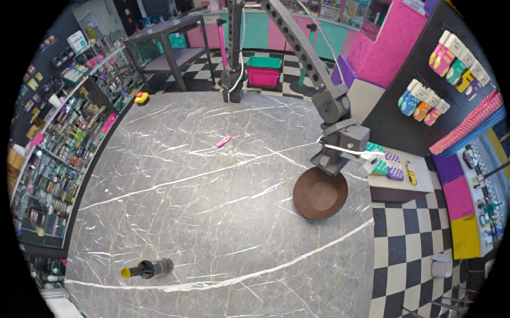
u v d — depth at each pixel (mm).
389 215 1180
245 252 421
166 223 448
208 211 476
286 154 582
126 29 1856
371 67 794
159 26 915
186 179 526
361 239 432
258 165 558
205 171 542
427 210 1172
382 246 1047
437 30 221
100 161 552
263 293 363
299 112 694
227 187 517
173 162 557
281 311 334
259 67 1656
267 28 2115
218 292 359
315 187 495
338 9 1697
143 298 315
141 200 479
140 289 329
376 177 914
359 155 310
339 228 454
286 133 630
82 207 433
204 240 433
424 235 1040
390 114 752
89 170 1061
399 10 371
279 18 263
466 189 839
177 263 391
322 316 319
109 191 484
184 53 1279
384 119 804
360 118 1250
